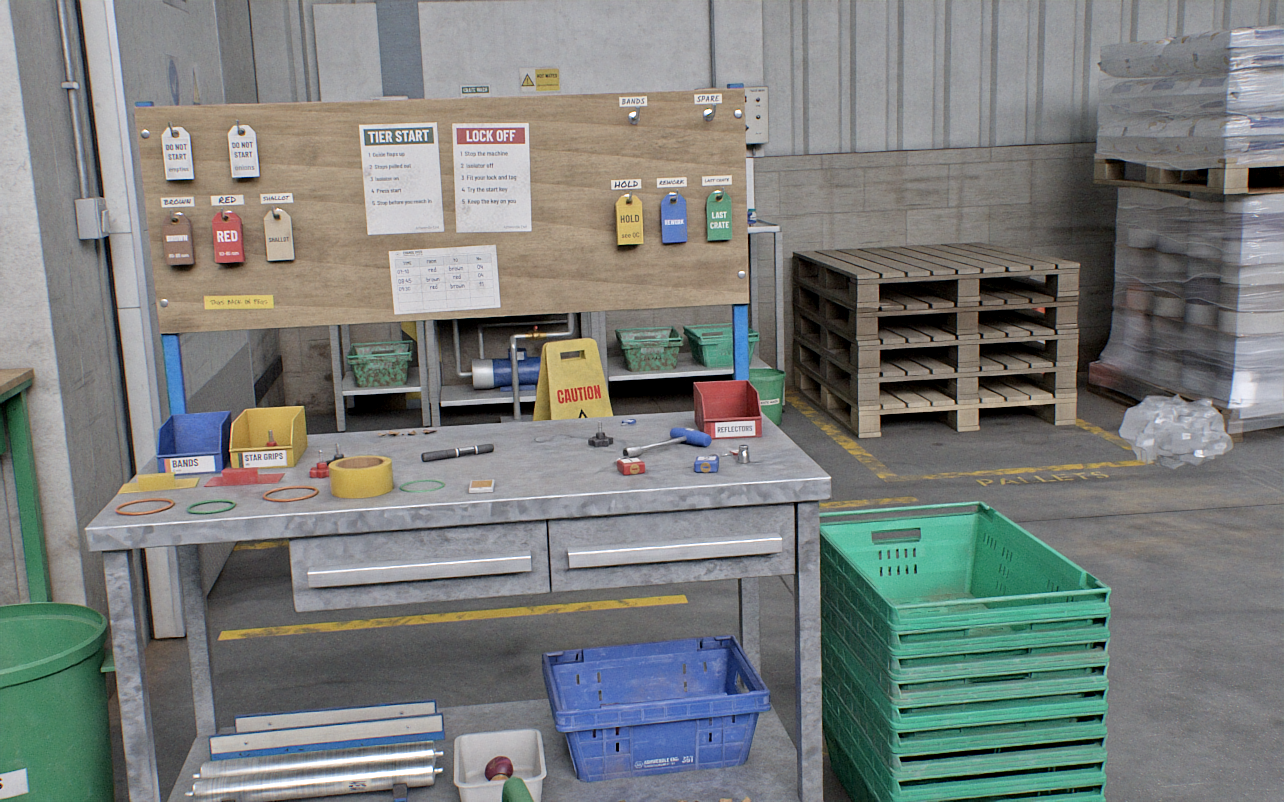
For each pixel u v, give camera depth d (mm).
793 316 7273
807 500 2317
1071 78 7274
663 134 2750
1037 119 7314
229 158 2654
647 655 2798
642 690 2796
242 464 2510
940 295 6257
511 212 2742
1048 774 2493
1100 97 6655
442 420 6796
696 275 2814
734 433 2616
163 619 3919
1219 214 5956
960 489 5213
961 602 2397
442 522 2244
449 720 2856
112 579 2215
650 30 6890
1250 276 5748
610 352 7186
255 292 2709
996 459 5642
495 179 2725
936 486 5266
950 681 2443
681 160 2765
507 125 2708
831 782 2958
